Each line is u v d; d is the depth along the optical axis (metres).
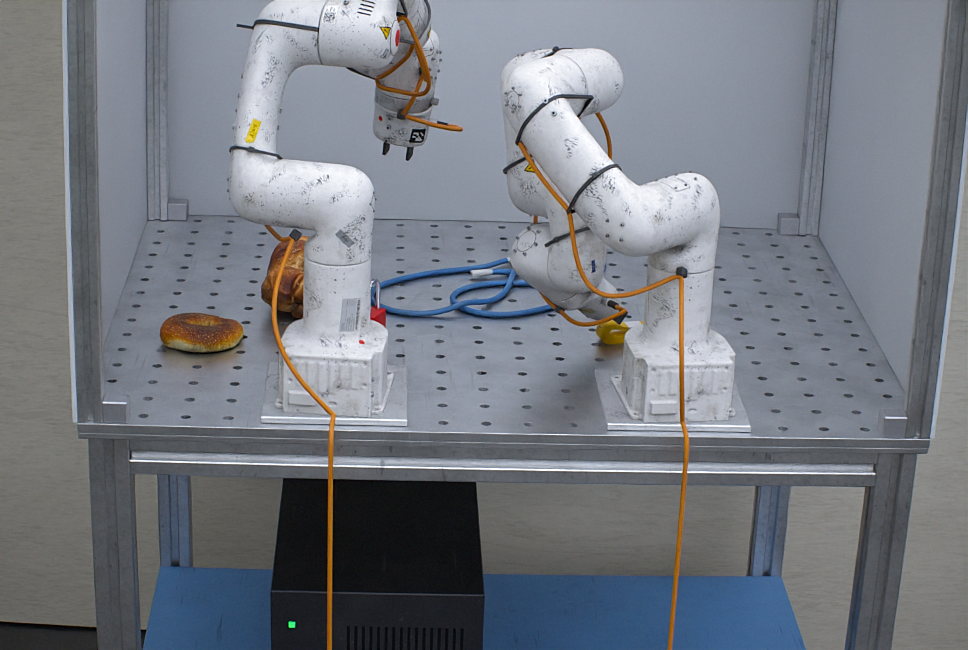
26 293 3.446
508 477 2.557
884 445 2.548
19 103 3.332
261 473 2.545
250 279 2.986
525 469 2.555
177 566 3.401
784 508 3.387
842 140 3.088
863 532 2.636
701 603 3.337
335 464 2.546
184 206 3.208
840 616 3.651
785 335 2.857
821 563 3.615
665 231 2.451
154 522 3.591
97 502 2.552
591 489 3.565
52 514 3.587
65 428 3.530
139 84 3.052
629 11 3.154
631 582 3.397
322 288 2.520
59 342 3.476
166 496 3.344
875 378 2.724
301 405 2.531
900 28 2.730
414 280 3.006
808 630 3.661
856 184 2.990
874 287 2.867
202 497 3.574
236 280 2.981
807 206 3.240
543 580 3.394
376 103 2.803
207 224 3.205
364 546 2.930
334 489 3.096
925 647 3.674
